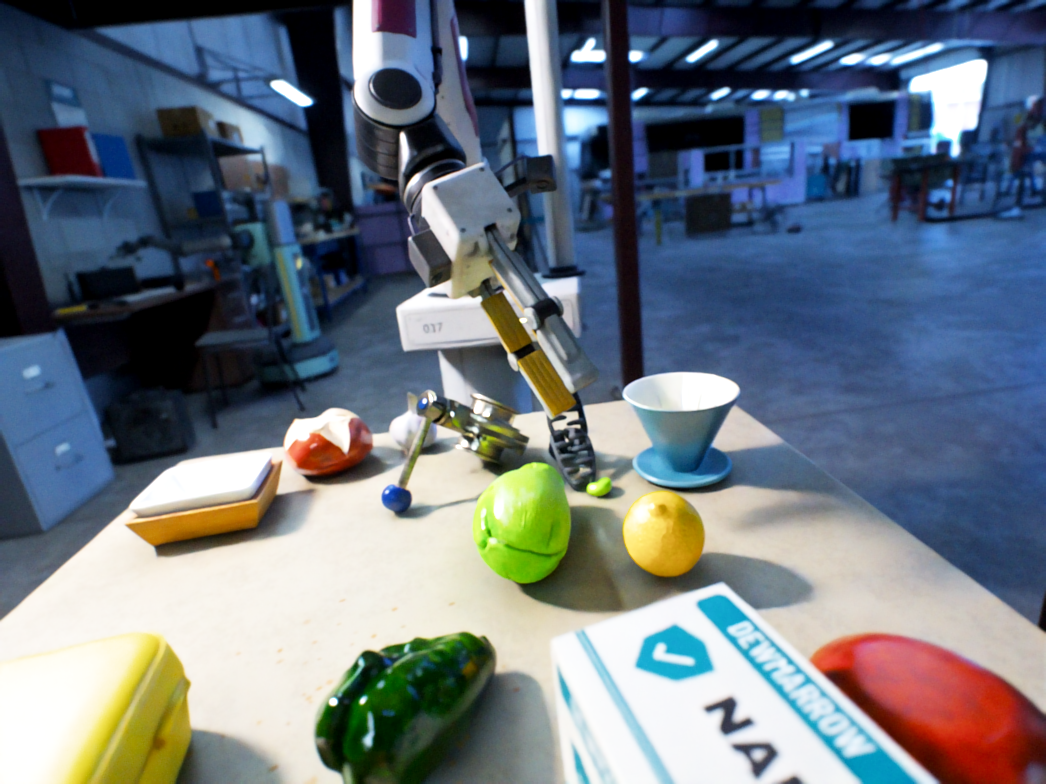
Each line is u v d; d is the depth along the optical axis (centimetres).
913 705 23.9
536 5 94.1
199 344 308.6
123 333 356.1
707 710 20.6
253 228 360.3
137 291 352.7
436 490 60.6
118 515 228.0
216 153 517.2
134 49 439.8
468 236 42.2
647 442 66.4
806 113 2085.8
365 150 49.5
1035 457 195.5
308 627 42.0
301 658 39.1
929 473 192.9
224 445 291.2
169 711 30.0
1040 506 168.8
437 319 94.0
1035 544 152.9
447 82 78.5
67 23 361.4
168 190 464.0
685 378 61.0
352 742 26.3
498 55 2168.5
